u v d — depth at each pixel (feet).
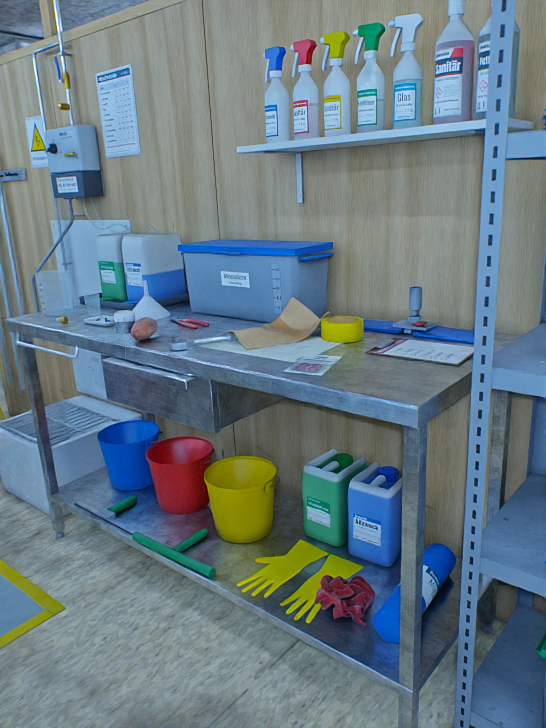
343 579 5.526
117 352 5.546
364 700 5.101
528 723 4.442
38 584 6.849
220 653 5.697
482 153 4.881
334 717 4.953
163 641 5.885
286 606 5.323
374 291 5.878
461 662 4.501
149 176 7.581
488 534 4.408
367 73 4.892
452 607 5.207
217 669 5.509
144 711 5.102
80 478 7.931
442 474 5.913
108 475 7.976
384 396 3.797
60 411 9.700
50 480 7.493
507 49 3.230
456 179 5.073
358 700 5.104
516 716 4.504
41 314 7.034
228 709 5.080
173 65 6.829
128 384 5.600
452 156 5.045
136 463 7.397
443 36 4.413
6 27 12.092
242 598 5.456
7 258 10.563
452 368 4.285
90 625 6.154
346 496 6.052
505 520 4.575
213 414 4.912
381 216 5.618
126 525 6.752
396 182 5.433
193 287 6.556
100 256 7.485
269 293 5.858
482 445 3.928
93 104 7.932
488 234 3.550
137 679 5.441
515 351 4.070
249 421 7.550
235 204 6.763
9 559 7.353
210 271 6.307
